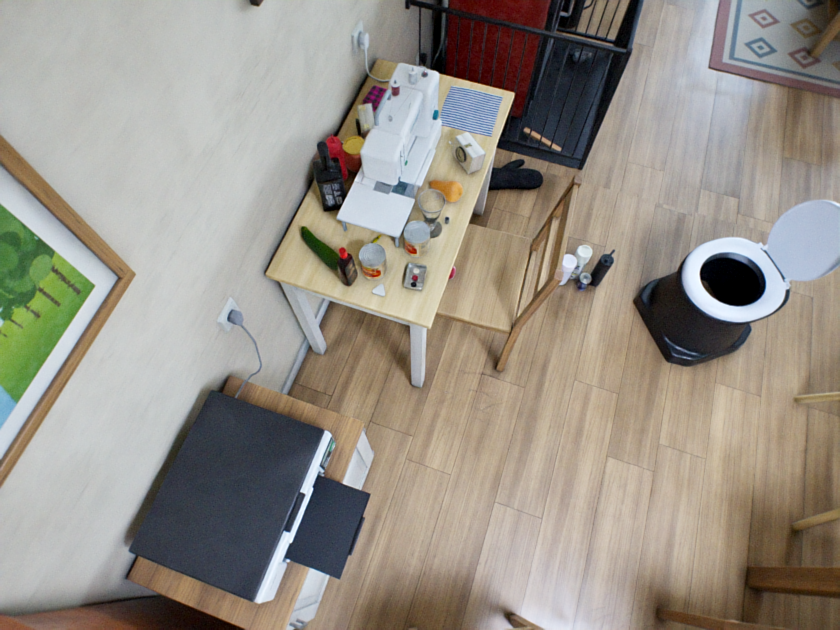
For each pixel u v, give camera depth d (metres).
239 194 1.470
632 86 3.083
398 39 2.366
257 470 1.444
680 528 2.115
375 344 2.428
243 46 1.284
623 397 2.332
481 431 2.269
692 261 2.159
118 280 1.087
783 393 2.342
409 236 1.696
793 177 2.822
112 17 0.905
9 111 0.783
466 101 2.046
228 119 1.315
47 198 0.860
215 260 1.453
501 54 2.624
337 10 1.707
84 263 0.992
